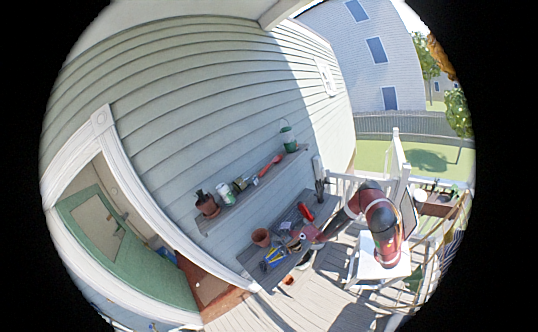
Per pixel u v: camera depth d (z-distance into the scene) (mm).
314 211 980
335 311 500
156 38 352
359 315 324
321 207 982
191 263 1668
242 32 695
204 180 701
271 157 994
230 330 558
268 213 1037
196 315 706
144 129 467
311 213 974
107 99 287
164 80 482
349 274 735
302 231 610
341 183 2142
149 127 482
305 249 711
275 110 980
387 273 313
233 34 660
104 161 1186
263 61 866
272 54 912
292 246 757
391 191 740
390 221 211
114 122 335
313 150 1380
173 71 491
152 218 488
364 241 630
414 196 246
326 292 749
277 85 972
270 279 597
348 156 2515
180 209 610
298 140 1186
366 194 338
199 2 318
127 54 281
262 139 914
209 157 708
